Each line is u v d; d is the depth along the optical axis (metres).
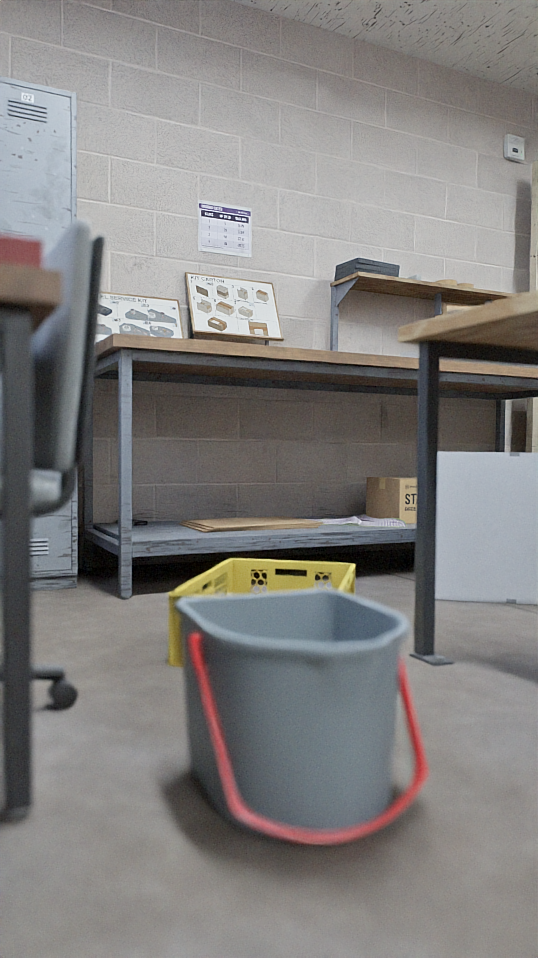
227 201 3.310
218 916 0.769
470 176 3.921
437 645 1.879
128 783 1.077
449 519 2.463
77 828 0.946
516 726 1.319
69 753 1.183
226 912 0.776
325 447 3.587
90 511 3.002
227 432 3.353
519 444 4.152
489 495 2.430
